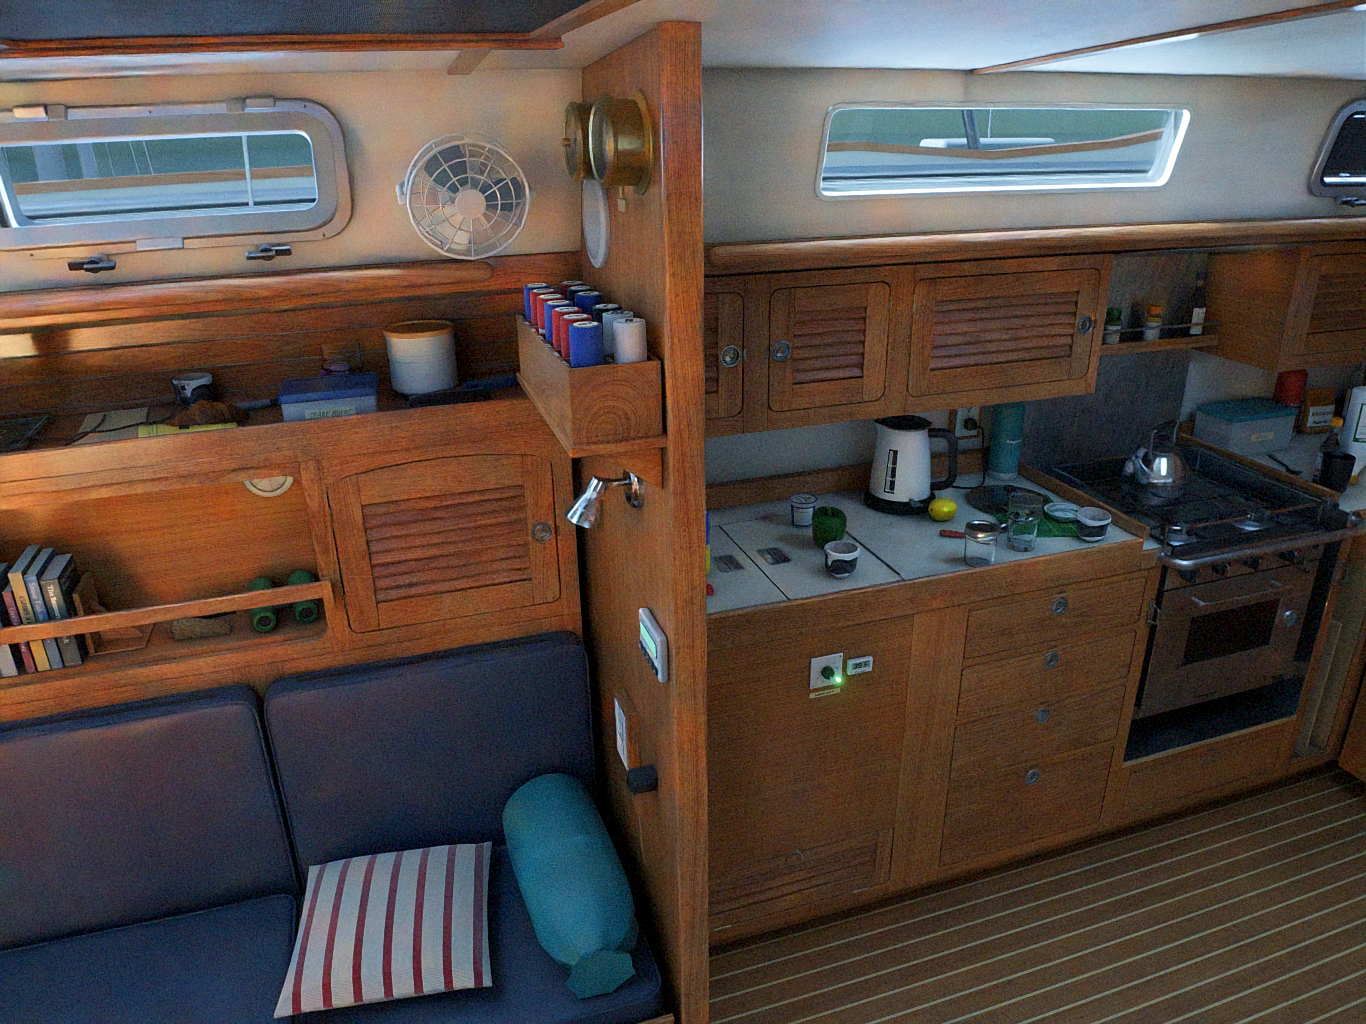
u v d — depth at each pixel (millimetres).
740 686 1924
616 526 1652
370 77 1371
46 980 1662
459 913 1687
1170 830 2587
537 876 1708
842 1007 2093
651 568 1459
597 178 1238
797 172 1669
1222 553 2148
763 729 1982
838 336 2057
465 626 1909
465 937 1646
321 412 1751
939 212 1806
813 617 1914
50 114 1242
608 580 1779
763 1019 2069
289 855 1887
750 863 2112
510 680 1896
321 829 1882
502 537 1878
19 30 761
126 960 1705
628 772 1621
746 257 1670
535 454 1826
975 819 2292
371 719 1826
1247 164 1964
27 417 1850
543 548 1902
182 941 1748
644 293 1294
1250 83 1844
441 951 1613
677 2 960
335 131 1389
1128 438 2793
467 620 1906
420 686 1839
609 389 1230
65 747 1663
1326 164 2011
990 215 1845
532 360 1467
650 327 1289
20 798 1663
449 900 1708
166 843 1781
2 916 1735
